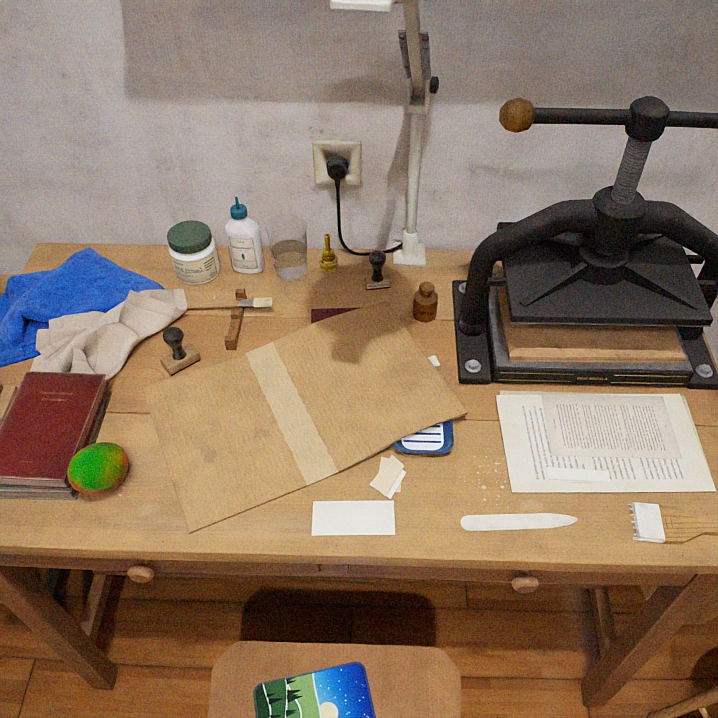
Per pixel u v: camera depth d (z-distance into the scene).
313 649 1.119
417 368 1.058
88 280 1.169
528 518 0.909
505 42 1.009
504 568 0.892
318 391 1.048
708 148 1.128
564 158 1.152
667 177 1.173
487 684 1.511
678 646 1.560
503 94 1.071
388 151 1.151
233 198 1.233
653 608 1.116
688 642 1.566
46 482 0.913
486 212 1.239
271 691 1.076
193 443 0.989
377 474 0.953
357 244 1.303
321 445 0.984
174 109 1.106
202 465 0.964
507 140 1.130
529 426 1.007
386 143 1.140
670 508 0.911
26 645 1.563
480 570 0.972
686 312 0.960
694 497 0.934
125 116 1.118
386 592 1.649
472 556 0.878
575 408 1.026
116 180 1.212
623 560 0.874
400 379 1.040
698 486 0.940
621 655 1.256
